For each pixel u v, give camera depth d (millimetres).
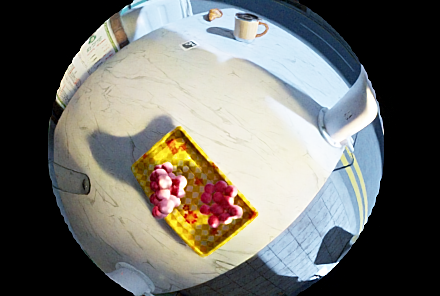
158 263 227
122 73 379
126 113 330
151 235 248
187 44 408
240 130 313
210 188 256
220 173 265
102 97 353
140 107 334
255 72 364
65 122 339
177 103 334
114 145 305
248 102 333
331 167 286
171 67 372
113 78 376
